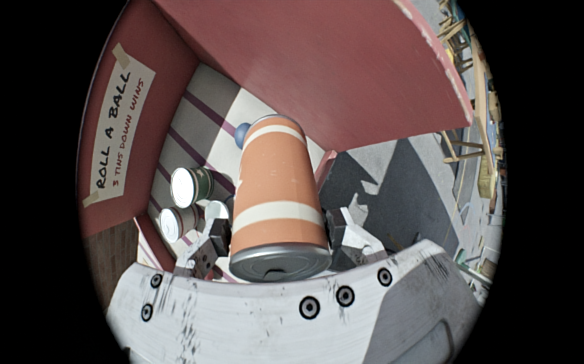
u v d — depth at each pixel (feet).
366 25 0.205
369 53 0.260
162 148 1.219
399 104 0.310
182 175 0.930
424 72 0.183
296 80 0.599
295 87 0.663
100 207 0.512
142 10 0.338
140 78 0.609
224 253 0.296
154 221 1.258
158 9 0.441
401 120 0.349
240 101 1.249
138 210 1.065
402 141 3.875
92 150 0.364
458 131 4.065
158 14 0.467
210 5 0.360
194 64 1.124
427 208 4.108
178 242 1.291
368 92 0.372
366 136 0.591
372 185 3.891
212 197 1.287
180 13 0.455
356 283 0.171
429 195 4.081
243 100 1.250
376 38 0.215
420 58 0.169
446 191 4.161
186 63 1.016
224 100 1.238
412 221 4.080
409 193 4.000
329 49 0.335
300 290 0.172
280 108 1.103
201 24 0.514
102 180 0.507
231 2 0.323
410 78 0.224
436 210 4.161
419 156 3.951
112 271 1.949
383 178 3.901
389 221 4.004
